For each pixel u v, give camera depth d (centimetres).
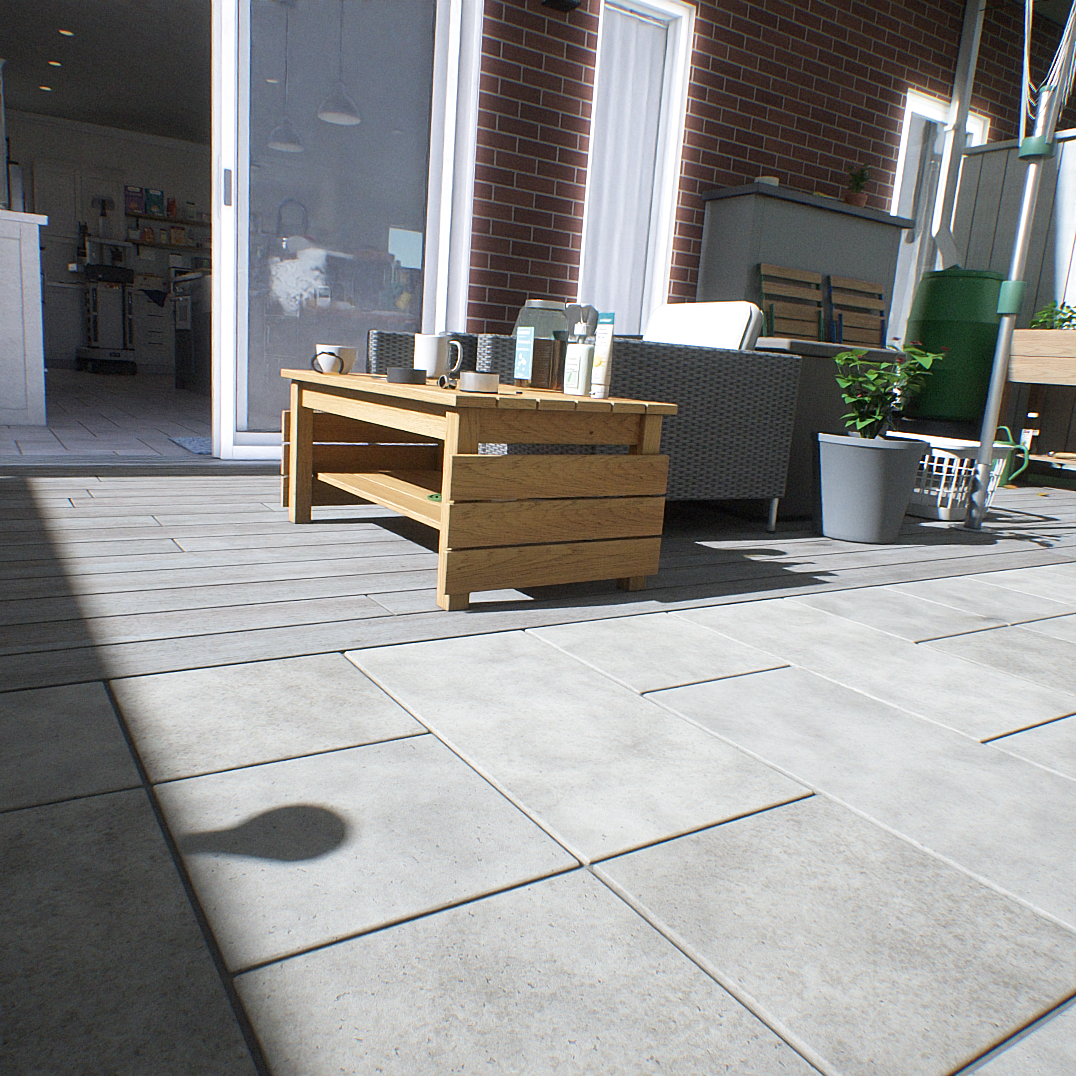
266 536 203.5
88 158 986.4
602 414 165.9
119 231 982.4
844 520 250.4
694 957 68.2
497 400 148.8
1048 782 103.0
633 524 172.0
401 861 77.4
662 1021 60.7
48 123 958.6
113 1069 53.4
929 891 78.8
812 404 272.8
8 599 143.1
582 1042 58.2
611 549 170.2
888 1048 59.7
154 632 132.2
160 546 186.4
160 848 76.7
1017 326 483.2
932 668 142.6
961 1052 59.8
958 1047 60.2
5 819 79.4
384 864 76.8
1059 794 100.1
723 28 401.1
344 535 210.9
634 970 65.6
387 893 72.7
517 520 156.5
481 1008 60.6
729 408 236.5
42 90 854.7
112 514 215.5
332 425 224.8
